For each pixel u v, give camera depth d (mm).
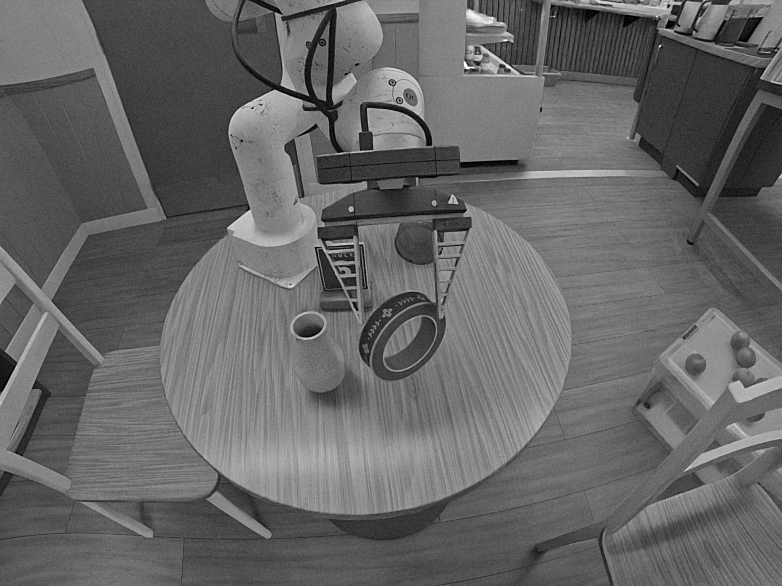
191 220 2126
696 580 535
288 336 592
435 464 453
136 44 1446
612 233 1935
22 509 1022
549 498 1081
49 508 1027
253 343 584
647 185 2281
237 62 1618
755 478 610
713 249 1844
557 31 3381
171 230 2072
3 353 1121
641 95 2482
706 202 1687
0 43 1335
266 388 531
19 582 892
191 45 1513
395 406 509
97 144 1737
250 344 583
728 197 2227
